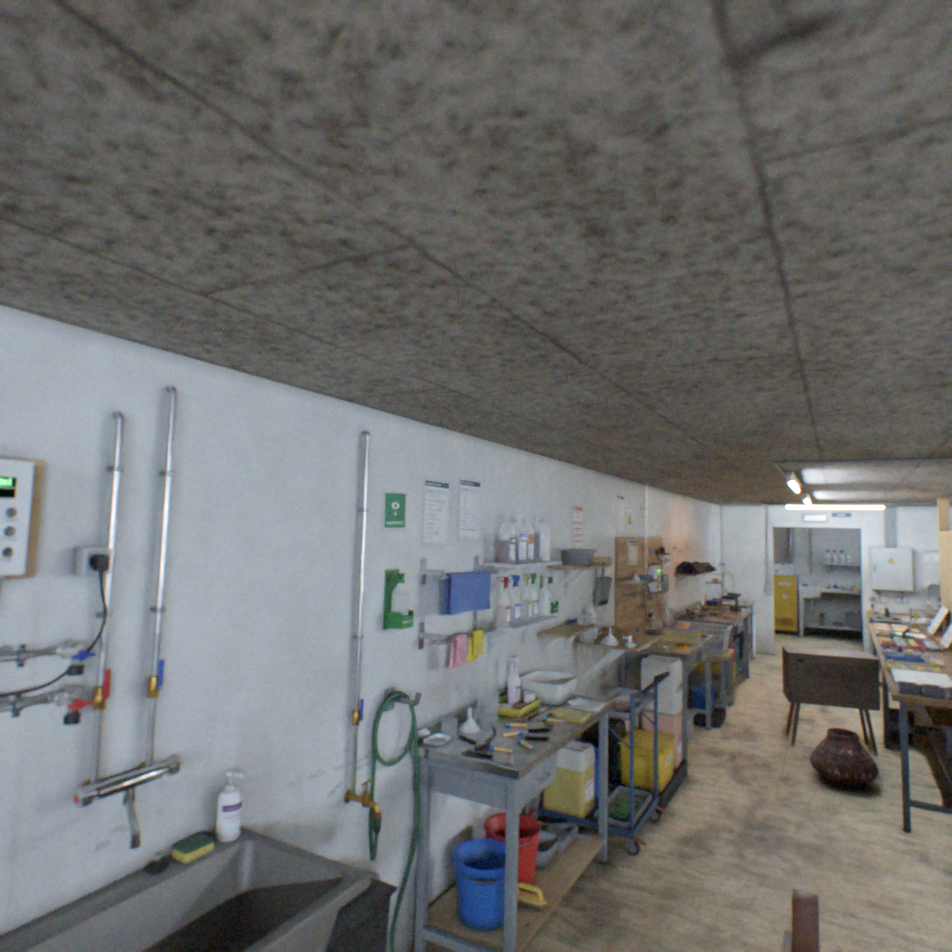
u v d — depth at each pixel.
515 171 0.876
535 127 0.779
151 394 1.806
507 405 2.530
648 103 0.730
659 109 0.740
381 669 2.685
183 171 0.897
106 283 1.332
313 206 0.987
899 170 0.850
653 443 3.494
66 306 1.483
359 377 2.118
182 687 1.872
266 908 1.834
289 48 0.660
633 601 5.923
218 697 1.980
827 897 3.309
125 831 1.715
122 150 0.850
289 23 0.627
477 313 1.458
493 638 3.557
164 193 0.959
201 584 1.935
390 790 2.722
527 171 0.875
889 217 0.974
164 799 1.816
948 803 4.534
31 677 1.524
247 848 1.913
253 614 2.104
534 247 1.110
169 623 1.840
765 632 10.060
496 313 1.454
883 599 9.313
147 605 1.783
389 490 2.753
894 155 0.817
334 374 2.085
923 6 0.588
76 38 0.654
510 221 1.018
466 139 0.807
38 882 1.528
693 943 2.909
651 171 0.867
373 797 2.567
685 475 5.352
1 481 1.366
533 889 2.920
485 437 3.432
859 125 0.759
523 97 0.725
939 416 2.525
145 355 1.792
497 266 1.194
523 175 0.885
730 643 7.116
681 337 1.596
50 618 1.563
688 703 5.999
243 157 0.859
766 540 10.155
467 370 1.986
